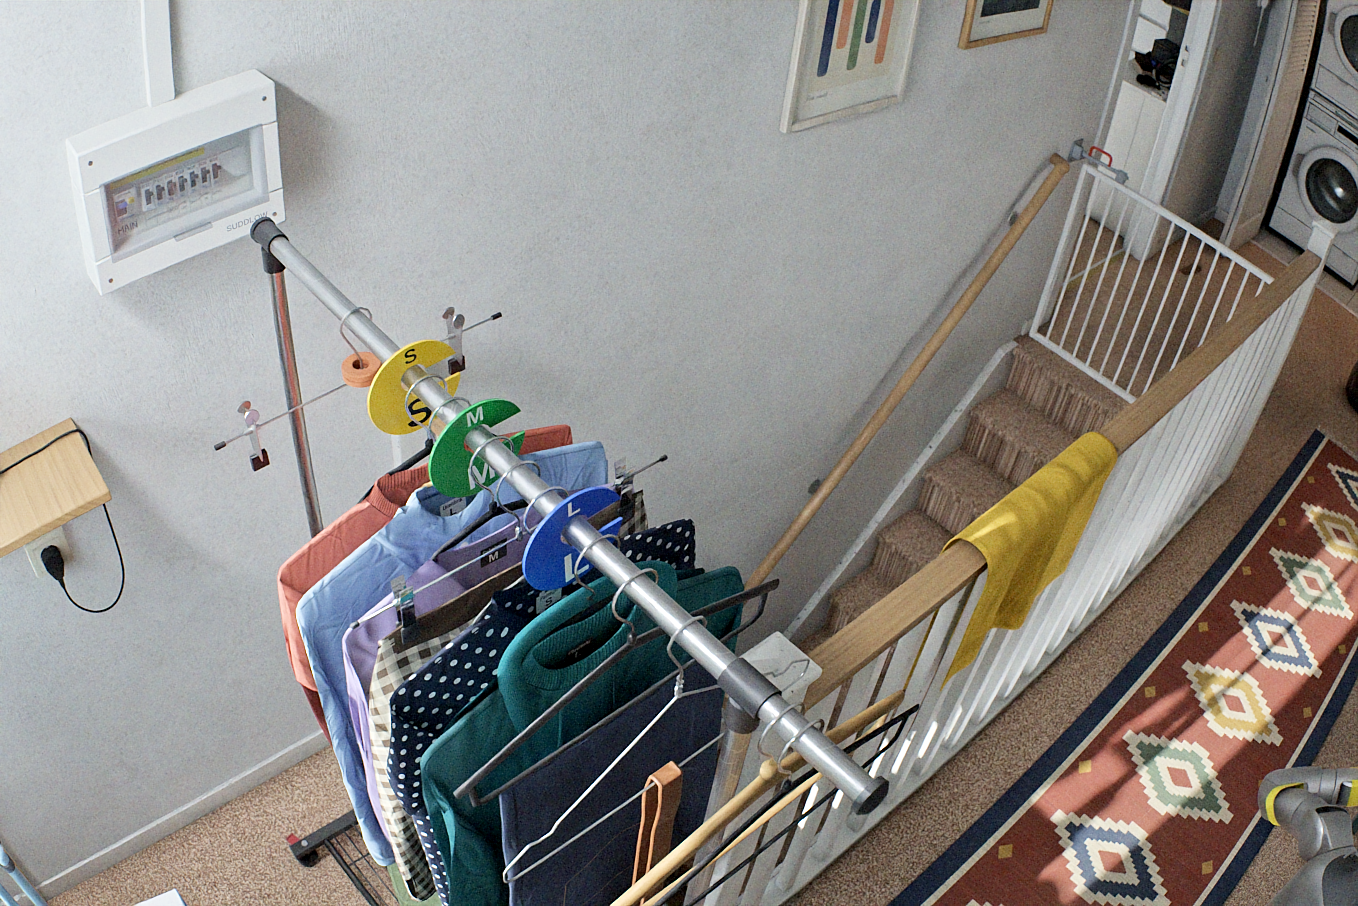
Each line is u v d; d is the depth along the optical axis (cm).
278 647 216.7
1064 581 240.1
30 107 117.1
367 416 199.0
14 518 134.5
